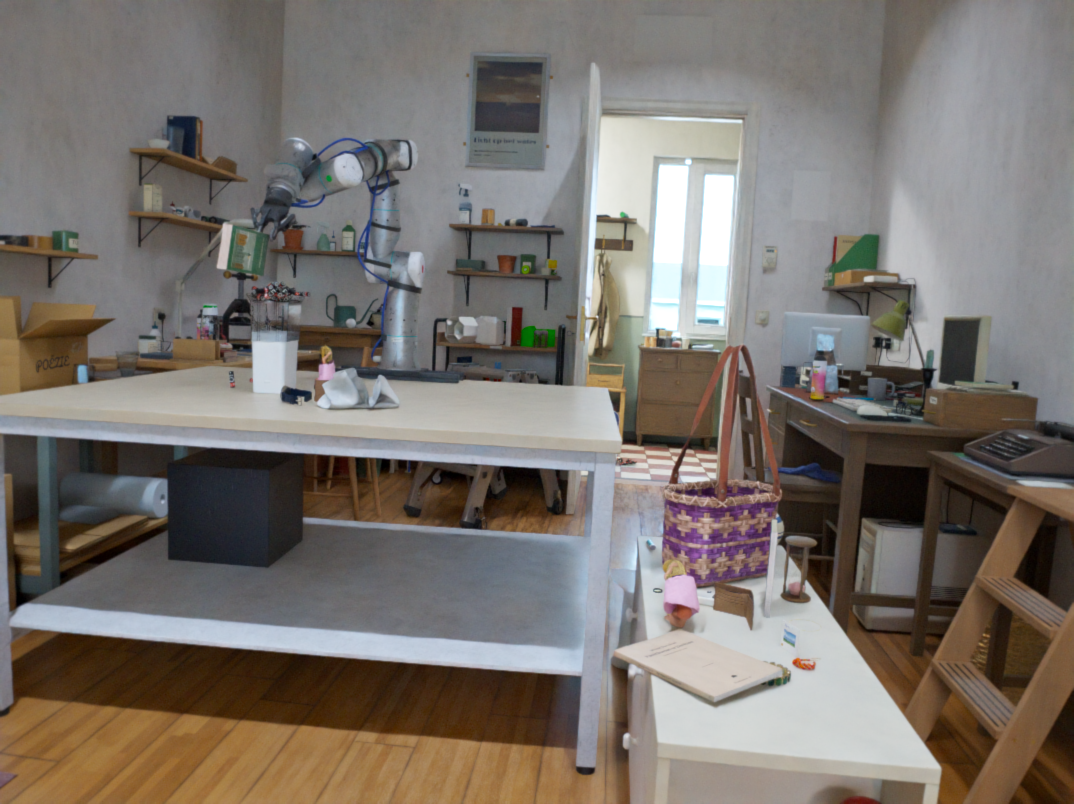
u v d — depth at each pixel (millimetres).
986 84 3414
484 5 5073
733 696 1287
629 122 6939
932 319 3901
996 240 3263
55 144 3148
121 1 3490
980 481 2264
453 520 4171
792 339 3871
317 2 5165
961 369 3111
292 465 2719
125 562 2516
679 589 1547
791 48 4933
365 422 1885
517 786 1850
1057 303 2772
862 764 1104
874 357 4752
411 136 5201
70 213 3272
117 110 3531
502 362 5300
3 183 2887
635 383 7168
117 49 3493
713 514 1771
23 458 3088
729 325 5168
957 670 2031
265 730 2029
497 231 5167
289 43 5209
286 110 5256
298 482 2787
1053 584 2686
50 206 3148
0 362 2545
